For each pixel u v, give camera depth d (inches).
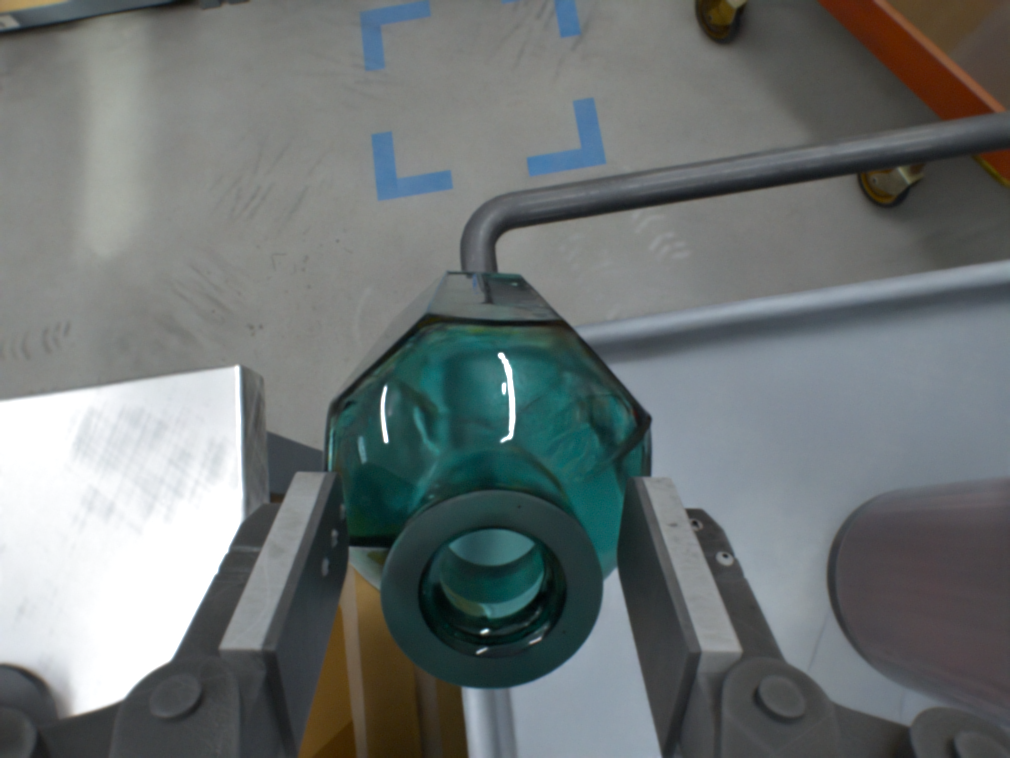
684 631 3.12
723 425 12.52
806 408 12.47
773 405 12.54
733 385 12.69
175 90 56.08
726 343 12.87
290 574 3.36
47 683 11.18
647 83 52.62
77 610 11.44
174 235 52.66
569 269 49.27
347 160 53.08
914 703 11.14
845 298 12.05
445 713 37.40
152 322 50.93
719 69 52.41
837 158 14.55
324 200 52.36
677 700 3.20
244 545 3.75
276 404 48.50
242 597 3.22
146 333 50.75
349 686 24.84
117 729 2.57
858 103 50.71
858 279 47.32
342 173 52.83
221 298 50.97
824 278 47.54
